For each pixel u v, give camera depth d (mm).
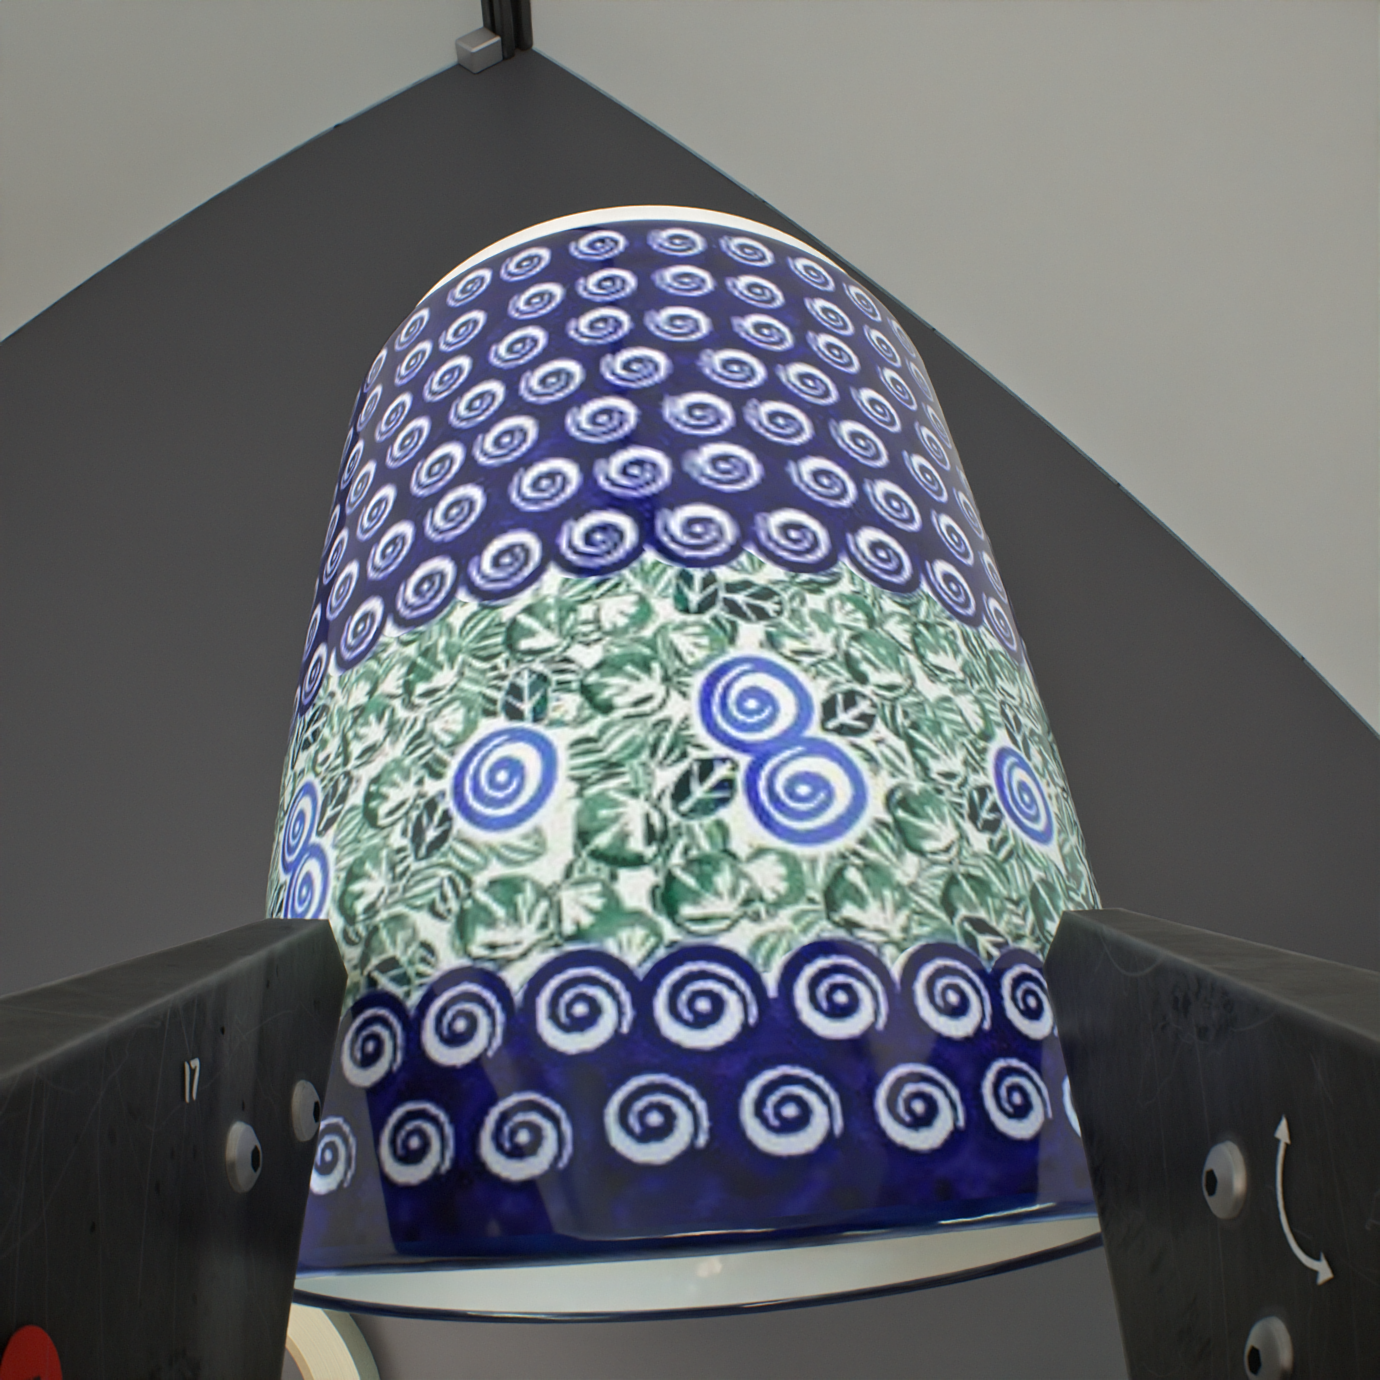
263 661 438
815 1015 112
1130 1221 94
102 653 438
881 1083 109
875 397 176
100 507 466
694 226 187
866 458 164
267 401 489
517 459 157
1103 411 461
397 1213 106
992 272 458
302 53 514
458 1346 340
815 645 138
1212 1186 75
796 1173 102
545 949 117
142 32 436
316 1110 105
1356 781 428
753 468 154
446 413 170
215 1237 80
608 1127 105
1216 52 303
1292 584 431
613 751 128
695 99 527
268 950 100
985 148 413
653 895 118
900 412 179
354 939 128
